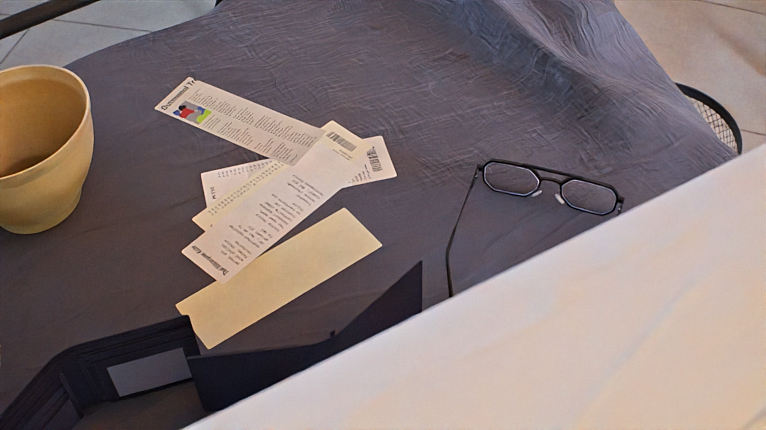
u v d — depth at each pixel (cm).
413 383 38.1
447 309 43.6
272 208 89.7
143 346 72.3
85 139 84.2
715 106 154.9
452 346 39.8
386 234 87.4
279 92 101.0
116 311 82.2
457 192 90.7
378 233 87.5
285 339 80.0
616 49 101.8
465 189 90.9
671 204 46.3
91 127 85.9
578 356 37.4
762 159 48.1
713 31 213.2
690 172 91.1
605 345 37.6
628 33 102.3
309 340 79.9
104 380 73.4
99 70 103.7
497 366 37.9
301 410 38.3
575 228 87.3
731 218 43.1
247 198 90.6
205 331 80.6
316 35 107.3
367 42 106.2
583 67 100.5
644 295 39.7
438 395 37.1
